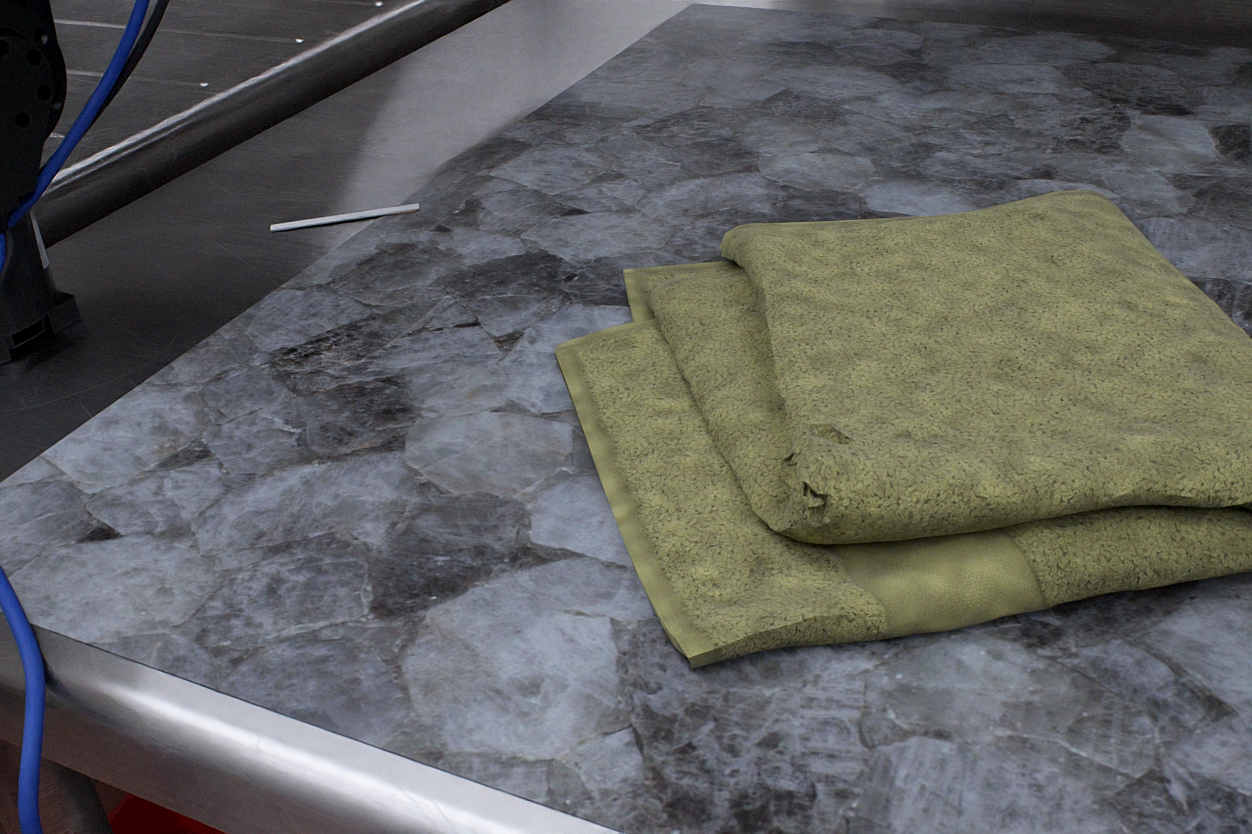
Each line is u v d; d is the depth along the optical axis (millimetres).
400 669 330
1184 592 341
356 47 790
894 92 705
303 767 305
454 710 316
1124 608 337
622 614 344
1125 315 409
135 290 534
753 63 761
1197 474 326
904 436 350
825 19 838
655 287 484
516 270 531
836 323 411
